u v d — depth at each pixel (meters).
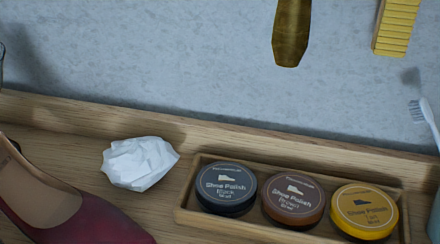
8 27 0.665
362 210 0.565
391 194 0.606
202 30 0.603
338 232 0.566
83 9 0.622
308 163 0.641
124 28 0.625
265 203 0.572
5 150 0.576
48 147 0.684
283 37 0.536
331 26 0.563
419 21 0.537
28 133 0.706
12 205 0.551
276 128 0.665
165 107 0.686
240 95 0.646
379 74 0.585
